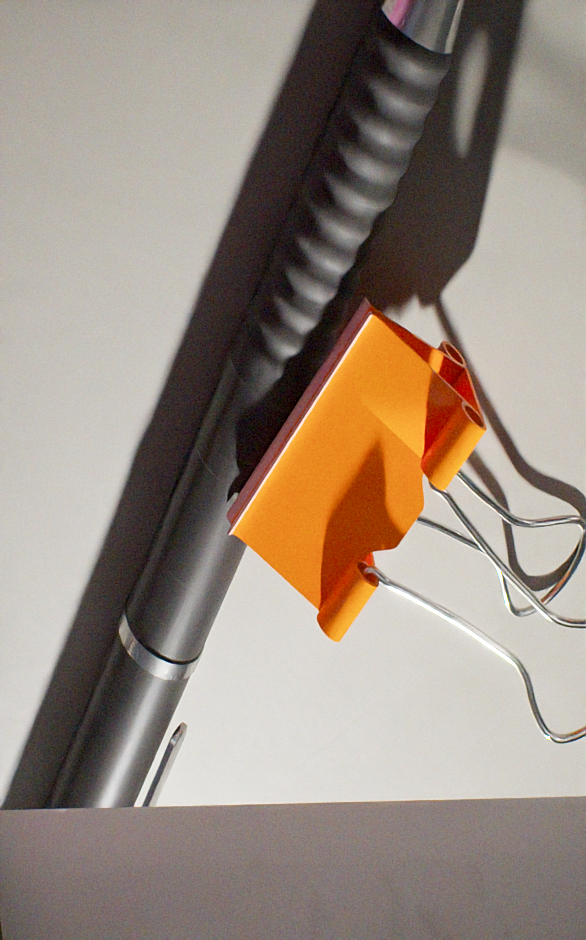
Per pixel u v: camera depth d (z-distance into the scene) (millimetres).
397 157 154
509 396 177
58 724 196
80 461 179
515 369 176
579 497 184
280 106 160
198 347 173
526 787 205
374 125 152
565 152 164
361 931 84
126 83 159
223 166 163
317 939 83
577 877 88
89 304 170
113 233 166
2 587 186
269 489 167
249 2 155
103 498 181
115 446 178
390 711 198
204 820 91
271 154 163
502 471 182
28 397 175
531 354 175
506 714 199
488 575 189
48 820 90
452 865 88
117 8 155
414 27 148
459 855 88
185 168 163
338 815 92
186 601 176
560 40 159
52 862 86
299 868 87
